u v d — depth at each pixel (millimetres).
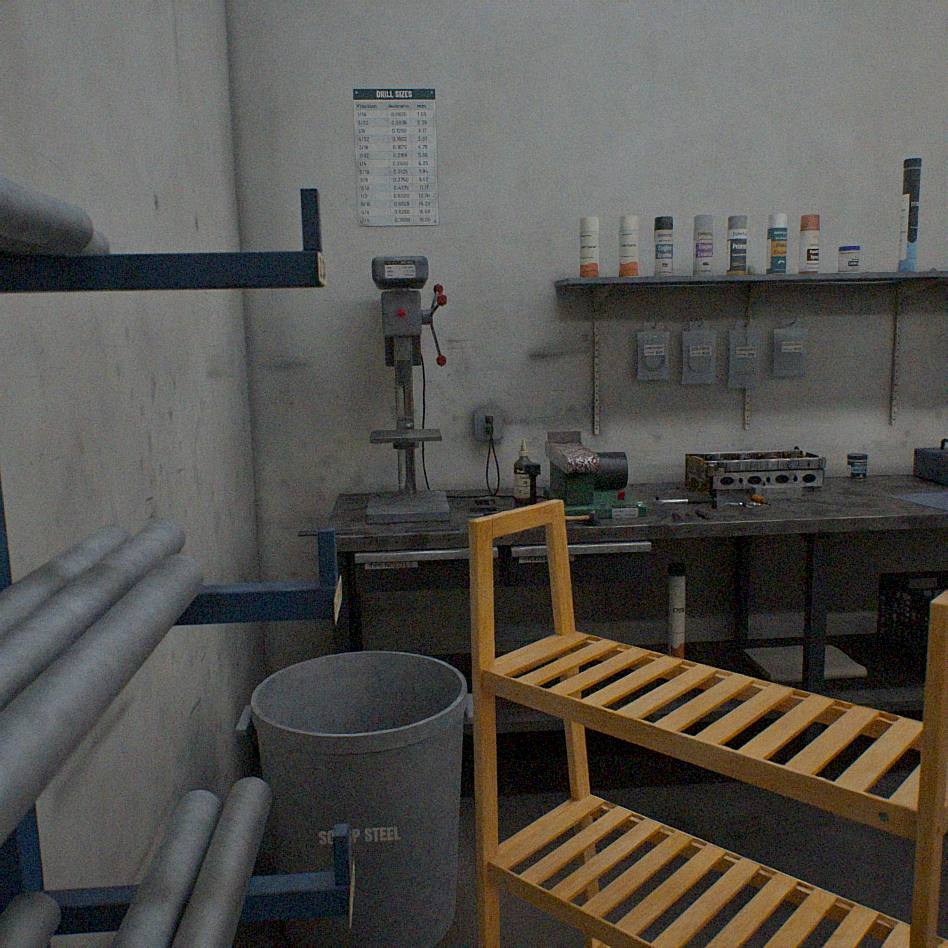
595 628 3413
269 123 3042
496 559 2620
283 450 3217
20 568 1267
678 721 1071
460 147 3102
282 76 3022
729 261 3101
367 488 3262
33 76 1371
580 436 3008
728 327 3272
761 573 3430
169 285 1019
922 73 3184
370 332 3176
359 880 2004
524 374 3241
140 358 1879
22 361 1297
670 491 3150
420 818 2028
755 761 974
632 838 1341
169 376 2106
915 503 2847
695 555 3398
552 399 3263
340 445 3230
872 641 3355
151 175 2010
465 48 3053
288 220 3095
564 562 1361
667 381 3286
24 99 1335
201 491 2393
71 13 1543
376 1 3008
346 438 3228
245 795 1266
